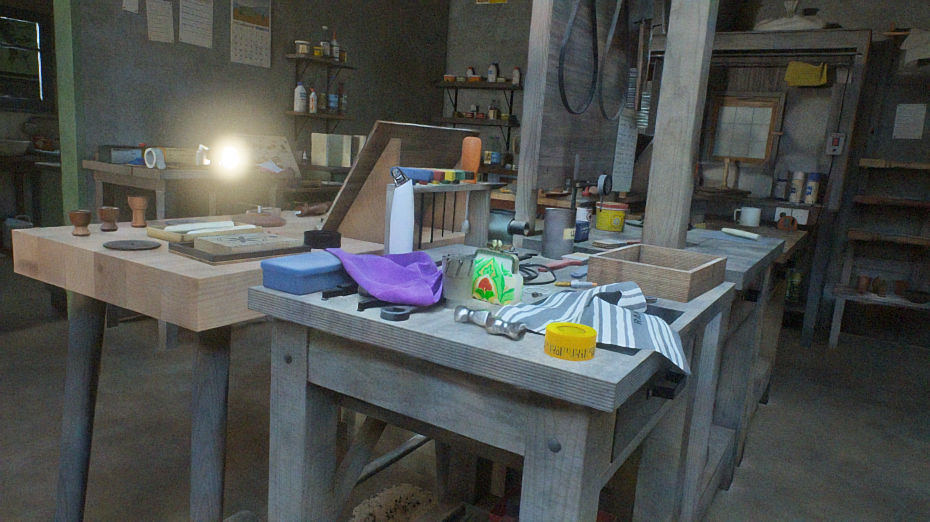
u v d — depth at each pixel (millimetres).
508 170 4822
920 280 4122
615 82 2034
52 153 5369
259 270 1155
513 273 1003
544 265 1303
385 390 949
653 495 1367
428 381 905
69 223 3334
